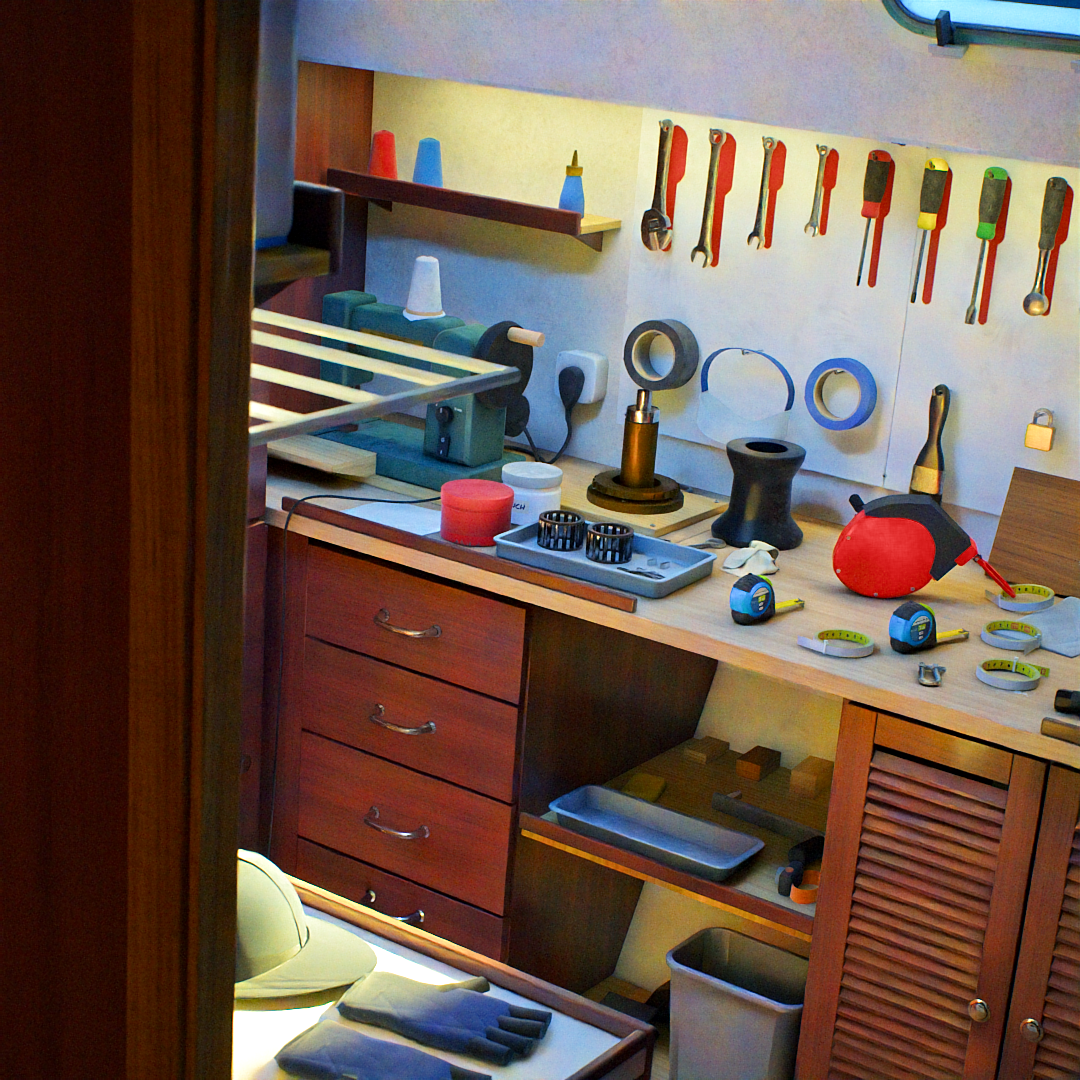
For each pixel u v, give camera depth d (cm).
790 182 338.0
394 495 347.3
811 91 301.1
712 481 361.5
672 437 364.0
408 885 342.3
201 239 108.6
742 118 311.0
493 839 329.4
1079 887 274.6
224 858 123.2
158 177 109.4
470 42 328.3
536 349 376.0
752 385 350.9
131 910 124.7
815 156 334.4
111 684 122.6
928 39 284.1
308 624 341.2
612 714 342.9
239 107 108.6
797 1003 327.1
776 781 351.8
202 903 121.0
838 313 338.7
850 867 293.2
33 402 120.6
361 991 190.7
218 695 117.6
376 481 350.6
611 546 325.8
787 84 302.5
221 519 114.0
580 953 354.7
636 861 316.5
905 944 291.3
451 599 322.6
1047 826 274.3
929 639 294.6
